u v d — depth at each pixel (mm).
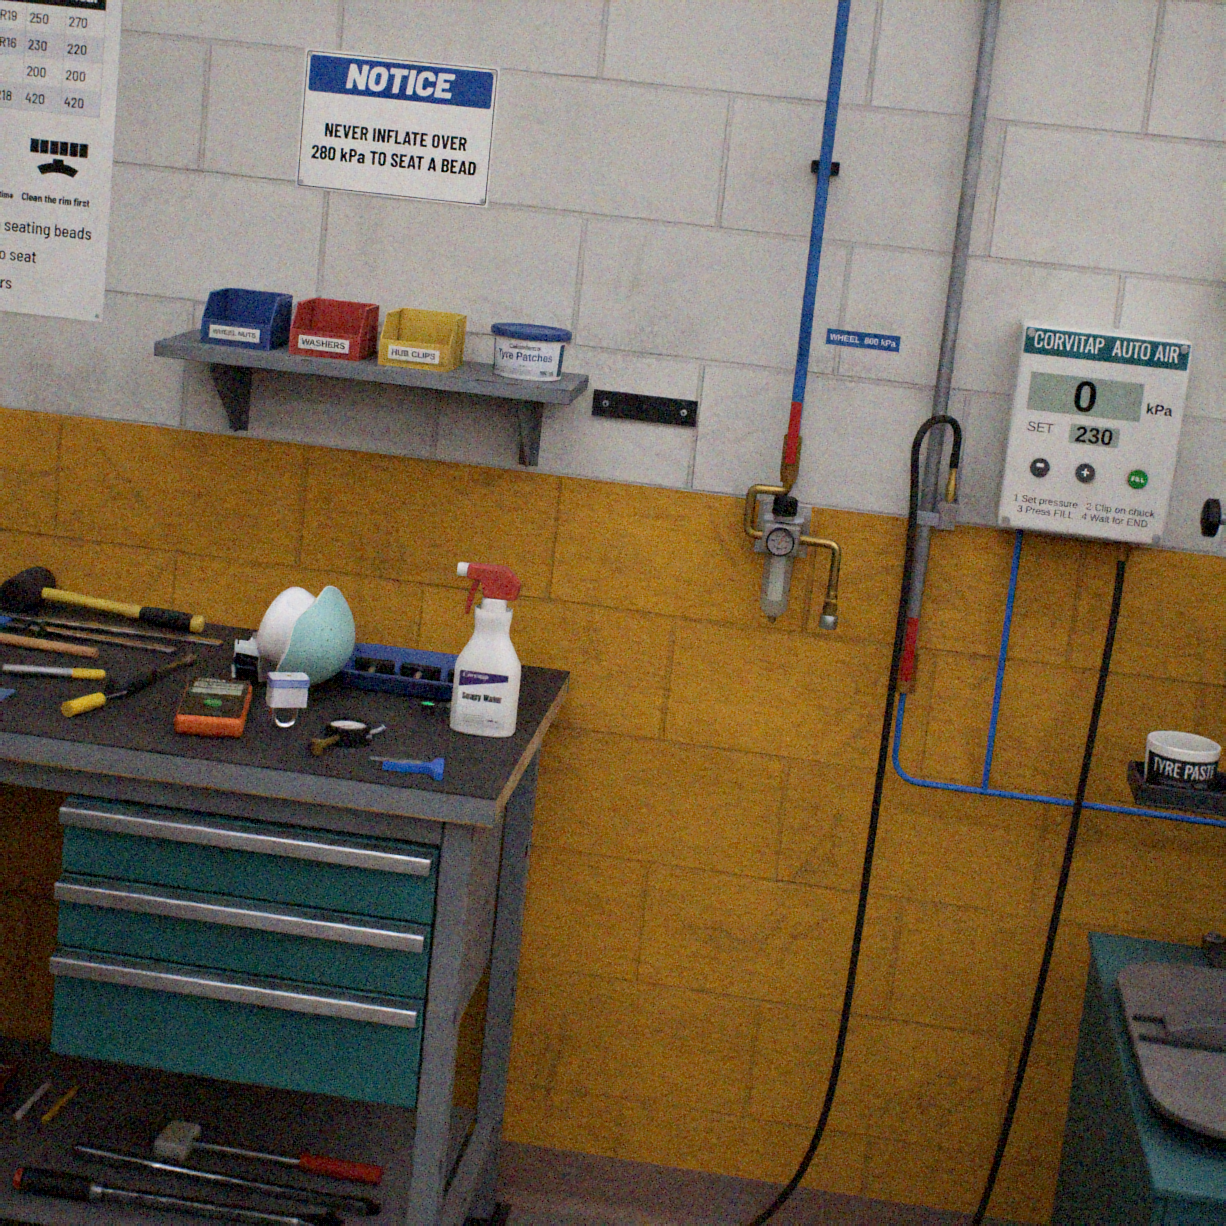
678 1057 3499
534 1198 3566
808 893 3427
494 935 3410
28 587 3387
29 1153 3178
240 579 3465
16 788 3572
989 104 3200
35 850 3585
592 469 3363
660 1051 3501
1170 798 2996
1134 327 3224
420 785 2773
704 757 3414
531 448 3367
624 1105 3524
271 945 2856
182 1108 3361
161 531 3469
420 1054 2864
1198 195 3182
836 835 3407
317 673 3066
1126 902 3364
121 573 3489
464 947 2841
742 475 3335
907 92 3212
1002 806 3365
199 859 2850
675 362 3320
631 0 3242
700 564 3365
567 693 3426
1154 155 3181
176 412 3434
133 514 3470
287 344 3333
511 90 3286
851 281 3267
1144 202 3194
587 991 3501
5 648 3200
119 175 3385
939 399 3238
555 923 3489
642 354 3325
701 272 3293
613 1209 3553
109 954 2890
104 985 2896
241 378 3398
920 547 3277
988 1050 3431
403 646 3448
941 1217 3485
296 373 3399
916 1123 3465
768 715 3390
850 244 3258
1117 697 3315
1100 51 3168
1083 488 3172
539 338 3183
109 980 2861
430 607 3432
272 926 2819
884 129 3225
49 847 3581
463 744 2964
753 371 3307
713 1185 3526
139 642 3281
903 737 3368
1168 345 3124
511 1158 3564
